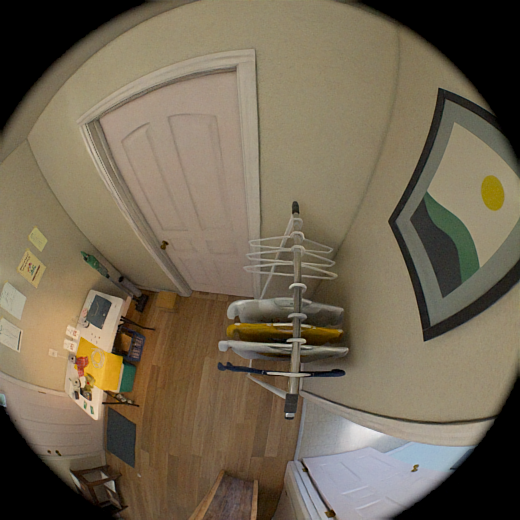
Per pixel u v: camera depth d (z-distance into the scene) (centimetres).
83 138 45.6
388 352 43.4
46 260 79.5
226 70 35.7
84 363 92.1
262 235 105.7
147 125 57.2
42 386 45.7
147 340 180.0
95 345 104.9
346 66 24.8
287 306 72.0
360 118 41.2
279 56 27.4
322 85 34.5
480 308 11.6
